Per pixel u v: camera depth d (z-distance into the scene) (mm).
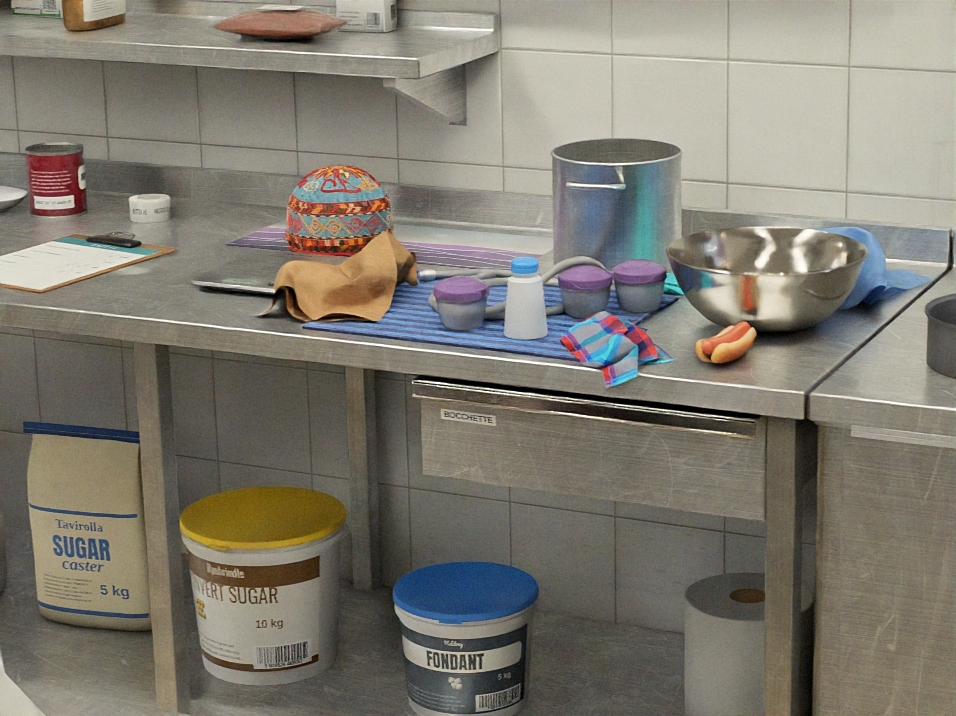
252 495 4015
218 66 3859
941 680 3140
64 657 4017
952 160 3674
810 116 3756
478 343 3320
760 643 3598
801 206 3802
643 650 3991
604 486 3279
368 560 4258
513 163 4006
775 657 3228
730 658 3613
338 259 3753
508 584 3775
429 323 3427
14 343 4574
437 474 3392
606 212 3599
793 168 3791
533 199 3976
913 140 3693
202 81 4232
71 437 4099
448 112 3963
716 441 3186
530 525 4177
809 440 3326
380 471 4285
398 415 4237
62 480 4083
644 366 3207
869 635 3168
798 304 3267
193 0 4175
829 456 3143
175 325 3487
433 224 4055
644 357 3224
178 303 3584
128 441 4062
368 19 3960
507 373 3265
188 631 4115
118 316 3530
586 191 3602
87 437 4088
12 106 4428
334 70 3766
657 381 3169
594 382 3210
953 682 3133
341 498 4337
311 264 3501
